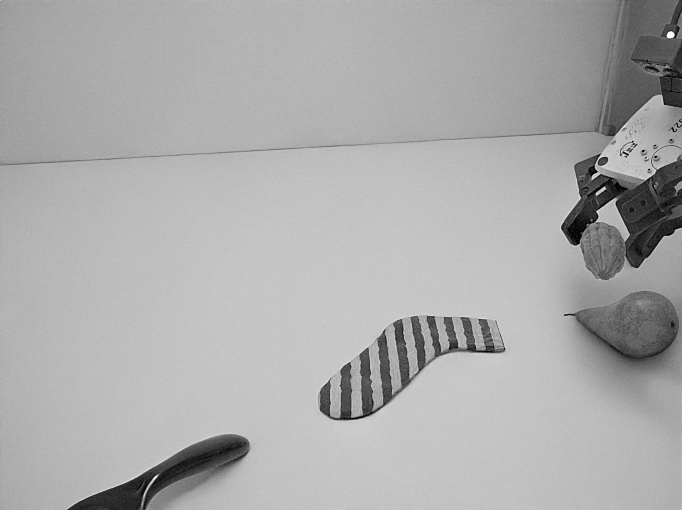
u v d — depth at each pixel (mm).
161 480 472
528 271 844
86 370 631
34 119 1125
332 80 1246
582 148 1333
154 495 468
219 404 593
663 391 631
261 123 1237
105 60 1123
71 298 749
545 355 678
